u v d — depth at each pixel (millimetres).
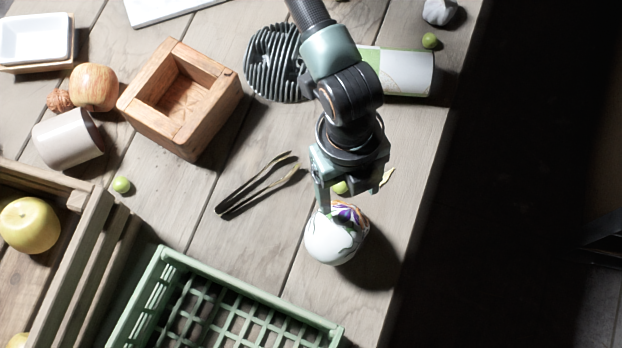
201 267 665
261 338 755
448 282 1564
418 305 1543
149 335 755
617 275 1571
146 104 834
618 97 1573
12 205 747
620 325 1526
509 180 1663
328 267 796
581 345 1509
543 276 1570
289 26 911
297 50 855
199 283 788
